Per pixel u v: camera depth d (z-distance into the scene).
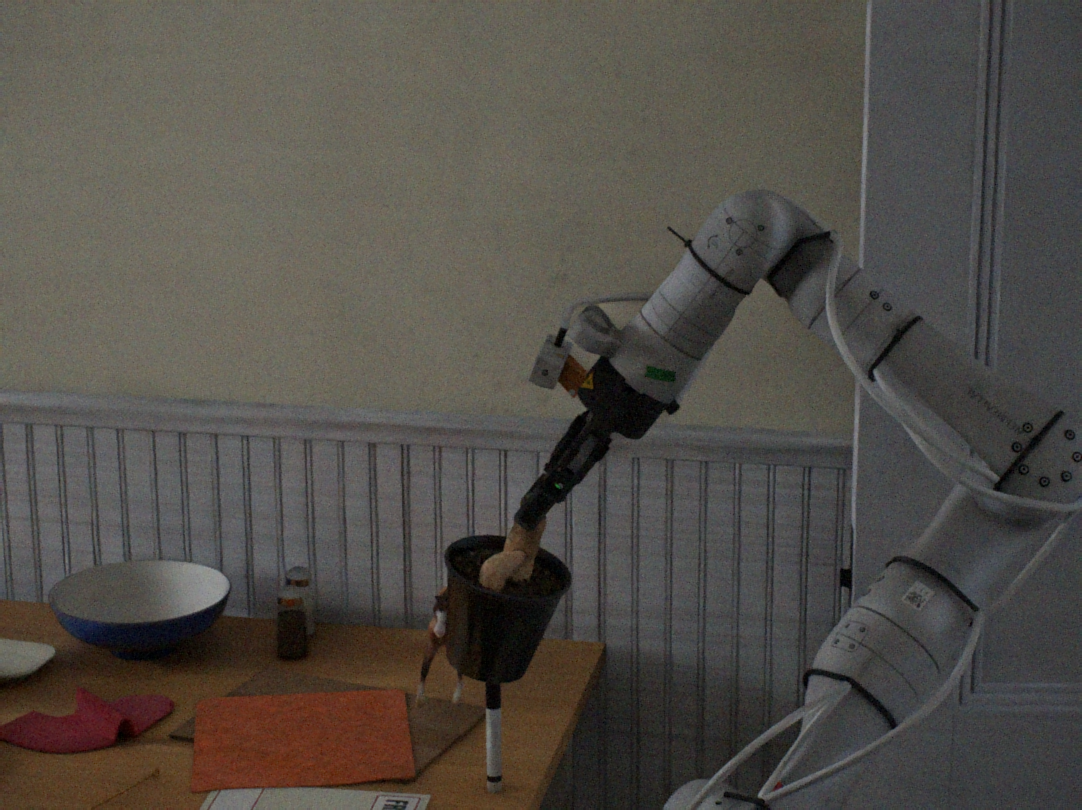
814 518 2.850
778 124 2.738
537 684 2.798
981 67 2.440
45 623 2.999
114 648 2.823
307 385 2.945
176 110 2.885
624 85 2.763
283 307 2.924
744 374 2.826
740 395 2.834
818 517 2.849
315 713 2.705
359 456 2.950
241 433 2.971
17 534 3.078
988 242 2.493
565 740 2.675
